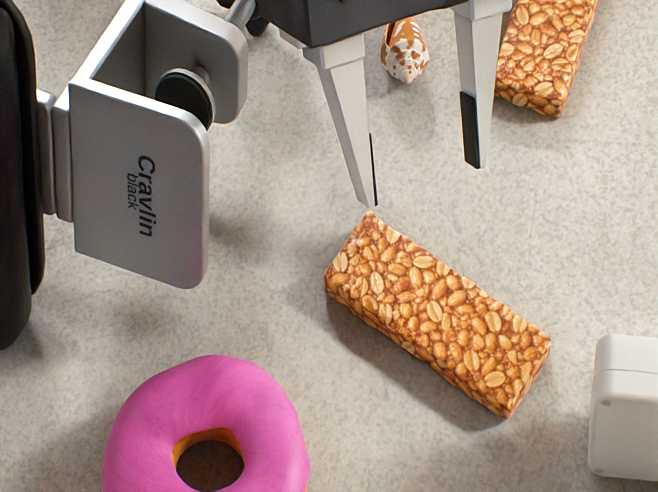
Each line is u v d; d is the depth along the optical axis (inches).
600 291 38.97
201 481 37.48
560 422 37.61
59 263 40.09
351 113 36.16
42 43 42.90
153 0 39.14
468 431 37.64
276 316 39.16
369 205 36.94
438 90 41.62
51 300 39.67
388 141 41.06
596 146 40.67
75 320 39.40
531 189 40.25
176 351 38.91
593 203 39.99
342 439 37.73
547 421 37.64
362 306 38.54
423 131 41.12
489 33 37.08
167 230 37.10
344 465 37.45
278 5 35.37
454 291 38.49
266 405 36.54
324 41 34.55
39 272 38.71
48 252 40.24
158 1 39.15
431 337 38.02
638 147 40.59
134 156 36.43
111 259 38.08
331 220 40.19
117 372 38.76
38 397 38.59
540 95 40.72
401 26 41.48
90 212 37.63
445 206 40.18
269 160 41.01
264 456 35.96
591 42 41.98
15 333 38.35
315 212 40.31
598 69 41.62
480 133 37.65
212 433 36.95
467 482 37.12
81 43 42.83
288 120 41.48
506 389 37.36
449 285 38.56
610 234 39.60
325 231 40.06
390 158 40.84
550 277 39.20
